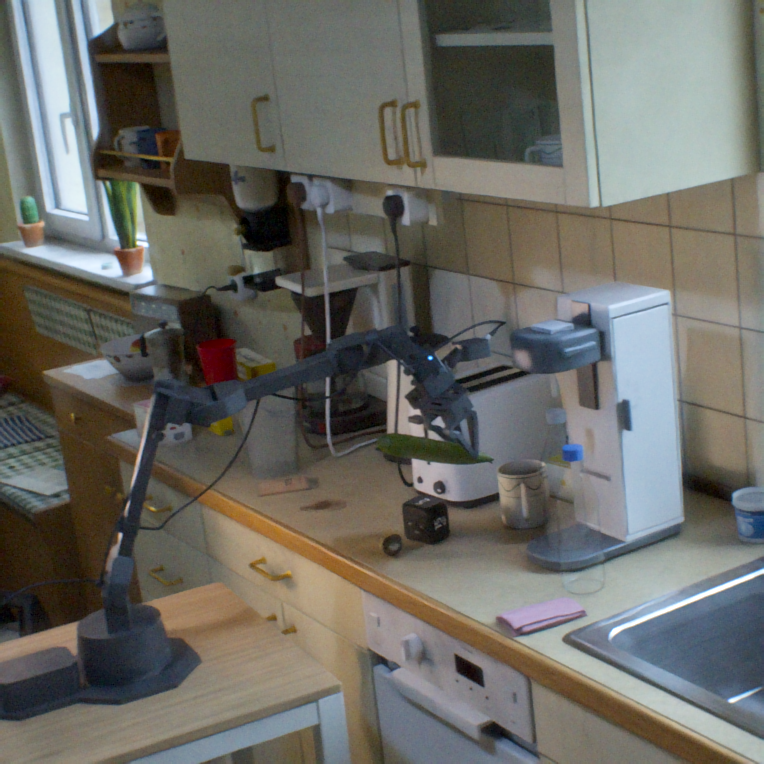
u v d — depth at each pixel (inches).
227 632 96.81
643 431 95.21
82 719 87.56
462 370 127.69
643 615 87.53
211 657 93.57
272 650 93.59
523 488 100.27
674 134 90.95
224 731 85.97
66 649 91.69
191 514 122.85
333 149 111.22
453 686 93.70
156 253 175.93
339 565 101.34
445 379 92.11
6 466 188.16
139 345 158.10
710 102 92.01
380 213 113.32
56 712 88.75
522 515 101.89
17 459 190.12
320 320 125.49
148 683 90.25
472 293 123.88
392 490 112.31
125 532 89.89
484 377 110.22
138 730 85.57
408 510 101.68
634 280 106.91
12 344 224.71
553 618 87.68
